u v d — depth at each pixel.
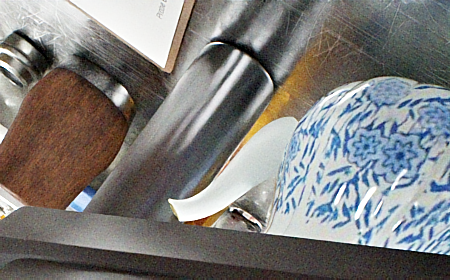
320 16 0.359
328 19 0.357
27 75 0.726
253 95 0.443
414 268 0.094
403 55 0.343
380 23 0.333
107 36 0.569
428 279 0.089
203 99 0.435
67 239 0.095
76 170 0.647
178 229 0.106
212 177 0.452
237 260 0.091
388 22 0.329
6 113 3.222
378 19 0.331
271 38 0.408
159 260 0.090
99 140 0.645
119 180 0.436
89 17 0.551
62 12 0.586
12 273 0.085
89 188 0.780
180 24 0.461
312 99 0.442
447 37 0.312
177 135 0.432
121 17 0.509
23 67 0.719
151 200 0.426
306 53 0.398
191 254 0.092
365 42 0.354
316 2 0.350
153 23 0.483
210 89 0.435
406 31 0.326
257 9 0.391
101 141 0.647
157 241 0.098
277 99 0.473
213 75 0.438
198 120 0.432
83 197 0.862
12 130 0.650
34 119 0.633
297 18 0.373
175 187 0.431
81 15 0.565
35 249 0.092
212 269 0.089
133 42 0.535
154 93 0.616
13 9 0.660
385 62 0.358
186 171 0.432
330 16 0.353
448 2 0.293
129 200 0.426
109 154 0.668
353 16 0.341
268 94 0.454
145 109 0.671
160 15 0.465
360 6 0.331
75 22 0.587
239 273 0.088
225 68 0.437
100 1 0.507
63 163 0.635
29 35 0.699
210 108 0.433
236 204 0.757
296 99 0.455
